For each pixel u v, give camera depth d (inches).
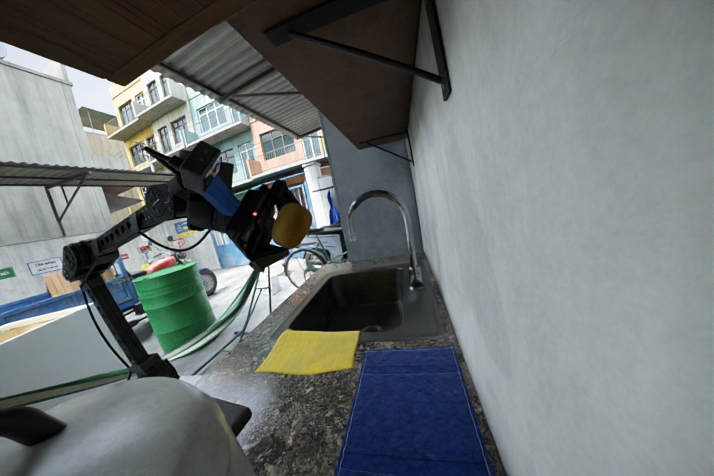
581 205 3.04
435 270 27.61
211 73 83.47
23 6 2.72
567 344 3.73
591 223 2.90
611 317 2.72
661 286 2.03
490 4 4.18
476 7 4.77
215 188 9.40
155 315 69.51
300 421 12.07
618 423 2.68
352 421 11.40
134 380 6.70
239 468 5.21
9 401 25.08
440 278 23.42
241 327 90.22
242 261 228.78
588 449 3.29
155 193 11.52
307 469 9.35
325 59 12.33
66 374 38.12
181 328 72.72
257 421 12.44
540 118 3.59
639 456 2.37
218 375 17.37
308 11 8.61
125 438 4.26
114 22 3.40
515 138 4.55
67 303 64.47
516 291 5.73
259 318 96.38
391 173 43.84
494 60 4.62
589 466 3.27
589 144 2.69
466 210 9.67
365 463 9.11
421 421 10.60
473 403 11.02
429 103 12.89
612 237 2.57
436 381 12.95
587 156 2.76
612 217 2.53
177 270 73.26
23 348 32.71
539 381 4.85
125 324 19.24
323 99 17.49
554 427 4.30
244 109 114.96
